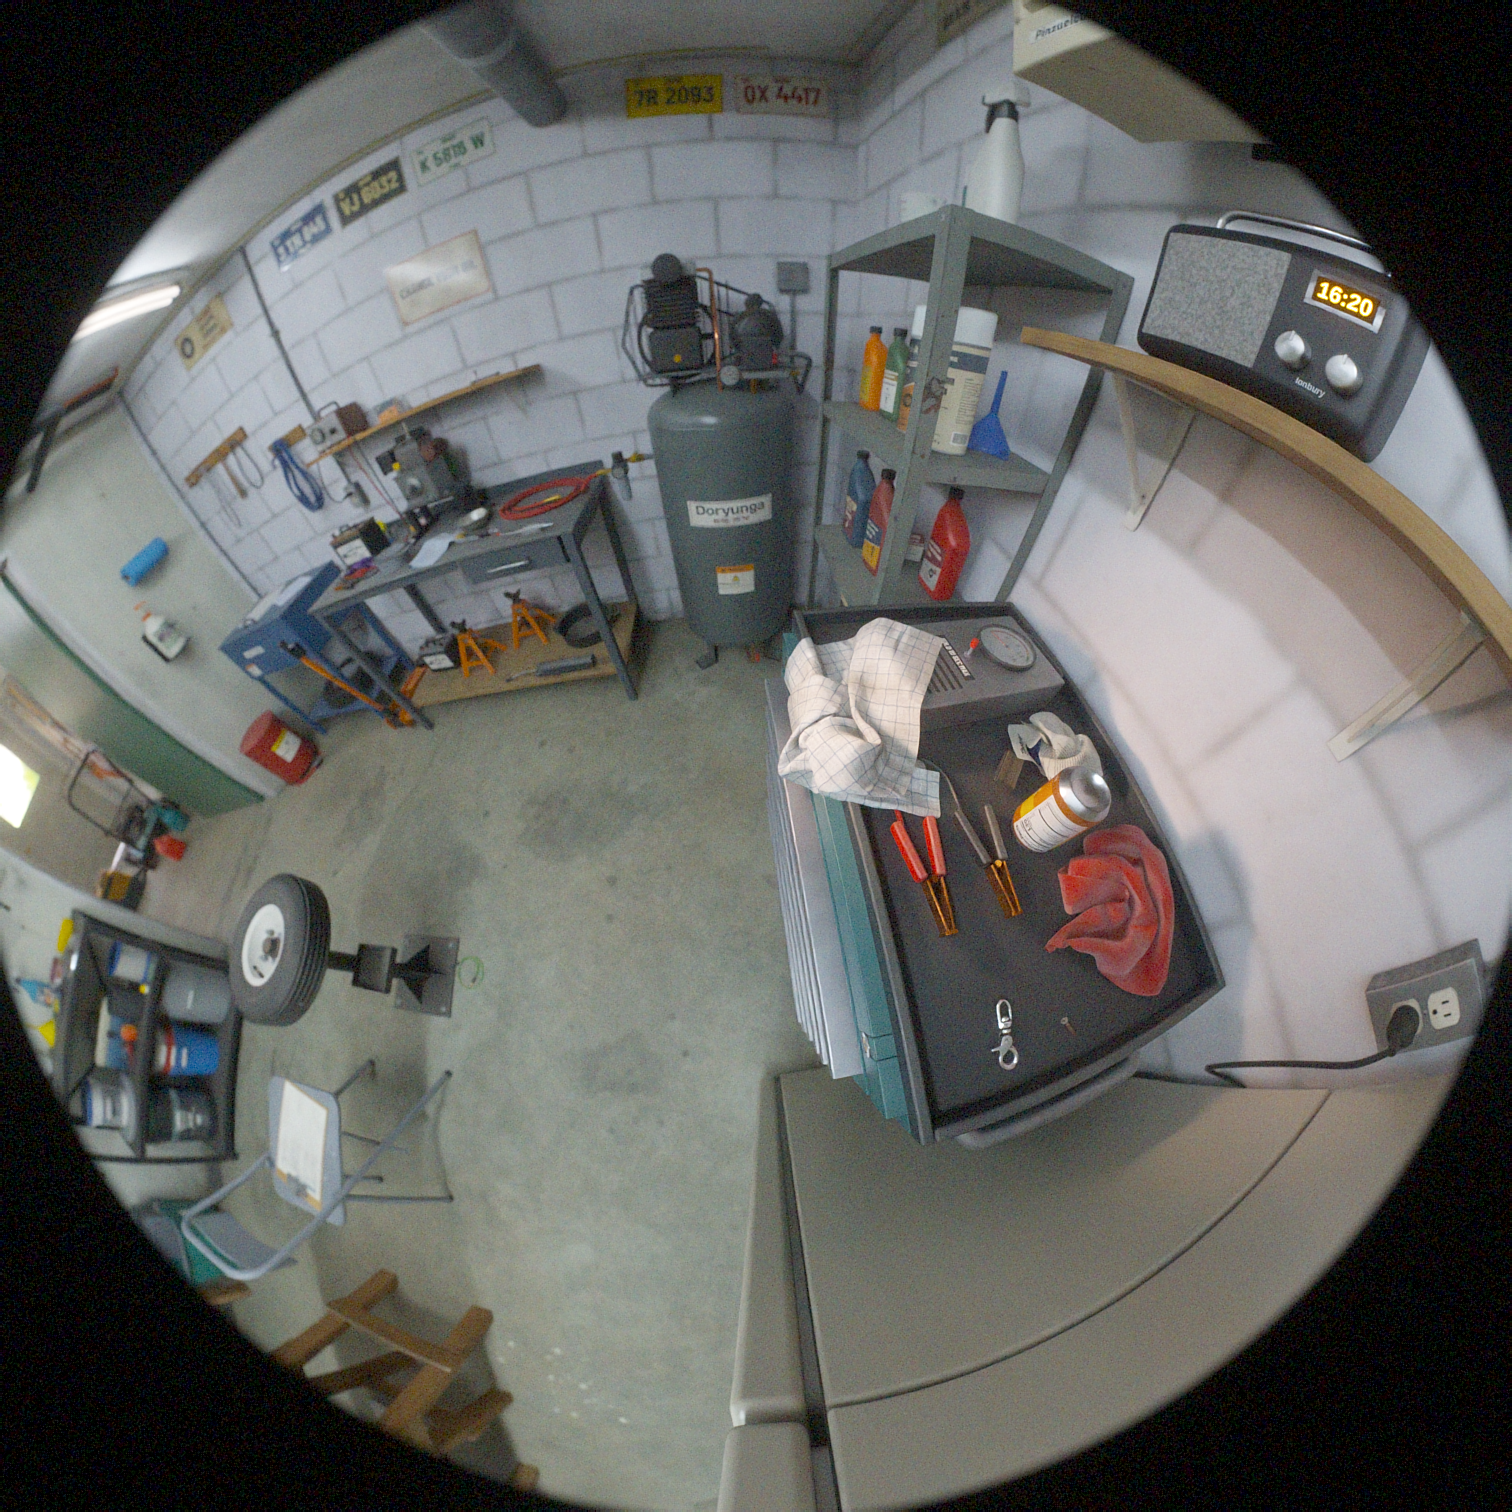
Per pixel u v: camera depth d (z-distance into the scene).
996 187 0.193
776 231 0.746
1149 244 0.149
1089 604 0.474
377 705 1.534
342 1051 0.838
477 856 1.346
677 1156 0.790
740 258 0.818
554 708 1.780
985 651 0.469
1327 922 0.143
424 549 1.074
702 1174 0.759
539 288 0.789
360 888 1.235
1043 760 0.440
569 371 1.055
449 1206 0.598
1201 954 0.267
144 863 0.989
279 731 1.383
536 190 0.514
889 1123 0.485
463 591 1.737
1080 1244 0.119
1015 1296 0.098
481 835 1.399
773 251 0.803
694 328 0.799
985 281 0.392
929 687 0.447
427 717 1.794
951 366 0.387
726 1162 0.781
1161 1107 0.233
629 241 0.726
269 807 1.457
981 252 0.254
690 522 1.202
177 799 1.145
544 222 0.610
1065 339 0.226
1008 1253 0.145
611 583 1.885
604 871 1.319
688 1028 1.018
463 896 1.248
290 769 1.462
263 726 1.295
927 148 0.321
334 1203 0.296
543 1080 0.902
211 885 1.126
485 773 1.574
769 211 0.688
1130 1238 0.098
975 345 0.348
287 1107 0.419
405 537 1.260
